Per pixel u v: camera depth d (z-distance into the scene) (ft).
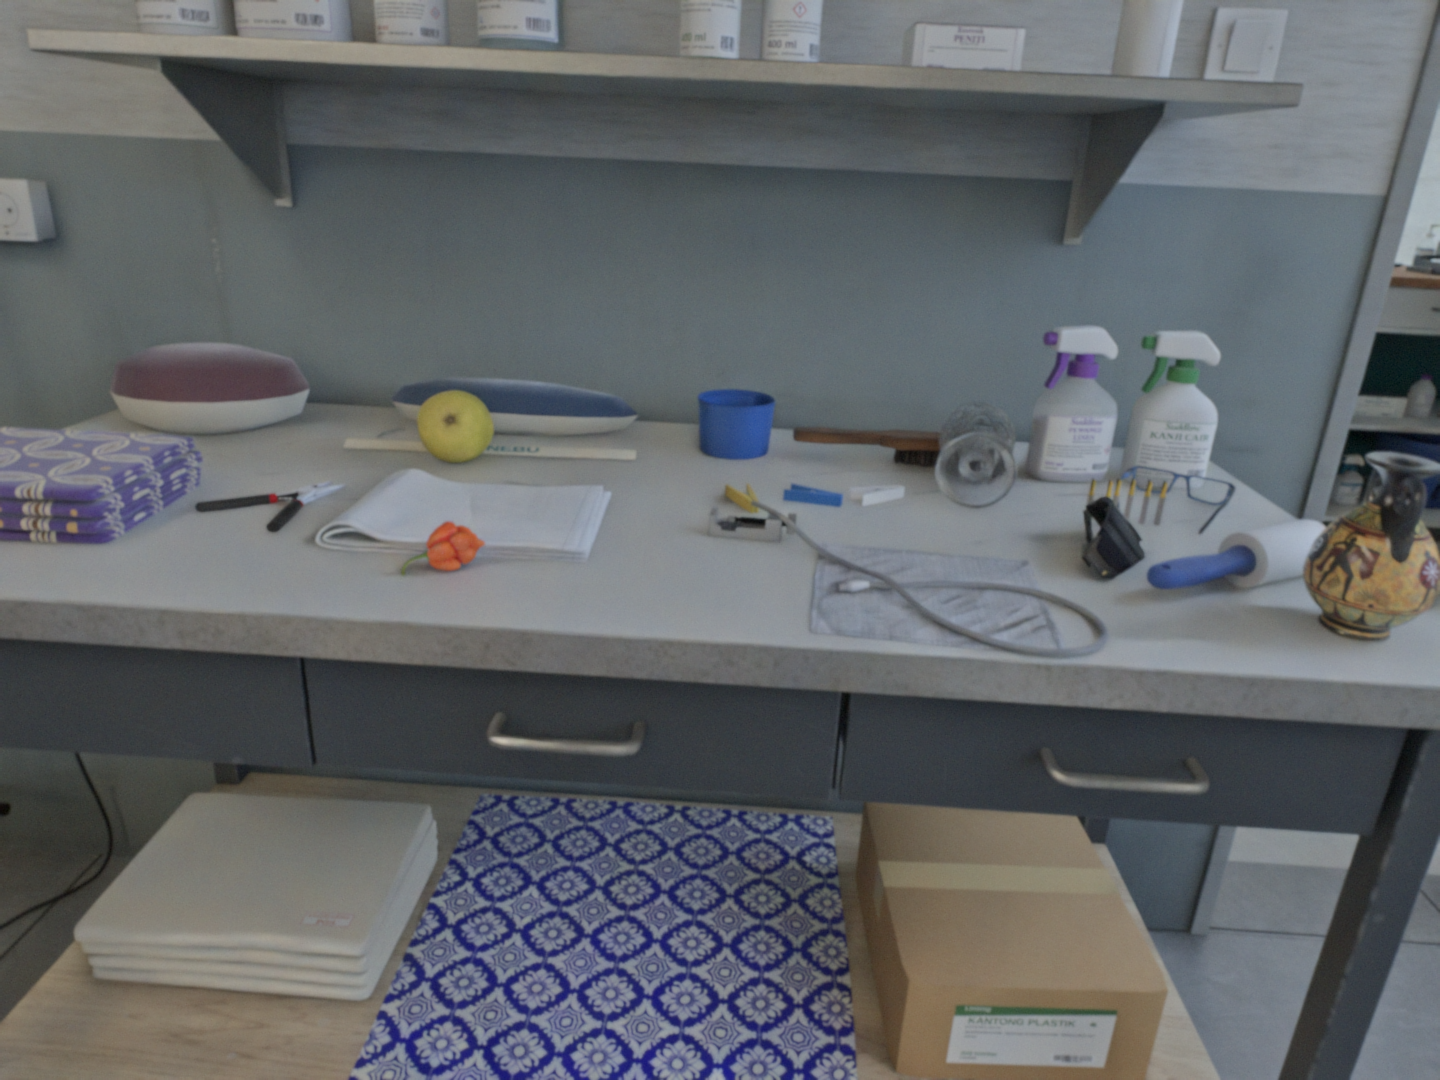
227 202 4.375
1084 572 3.058
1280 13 3.885
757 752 2.723
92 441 3.266
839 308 4.403
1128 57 3.483
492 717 2.727
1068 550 3.234
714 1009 3.960
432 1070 3.641
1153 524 3.520
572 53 3.243
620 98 4.144
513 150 4.238
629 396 4.594
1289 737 2.623
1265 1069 4.671
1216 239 4.220
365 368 4.611
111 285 4.533
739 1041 3.821
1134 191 4.169
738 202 4.266
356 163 4.288
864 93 3.469
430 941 4.234
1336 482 12.241
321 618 2.535
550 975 4.088
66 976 3.978
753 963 4.197
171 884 4.076
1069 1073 3.699
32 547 2.877
